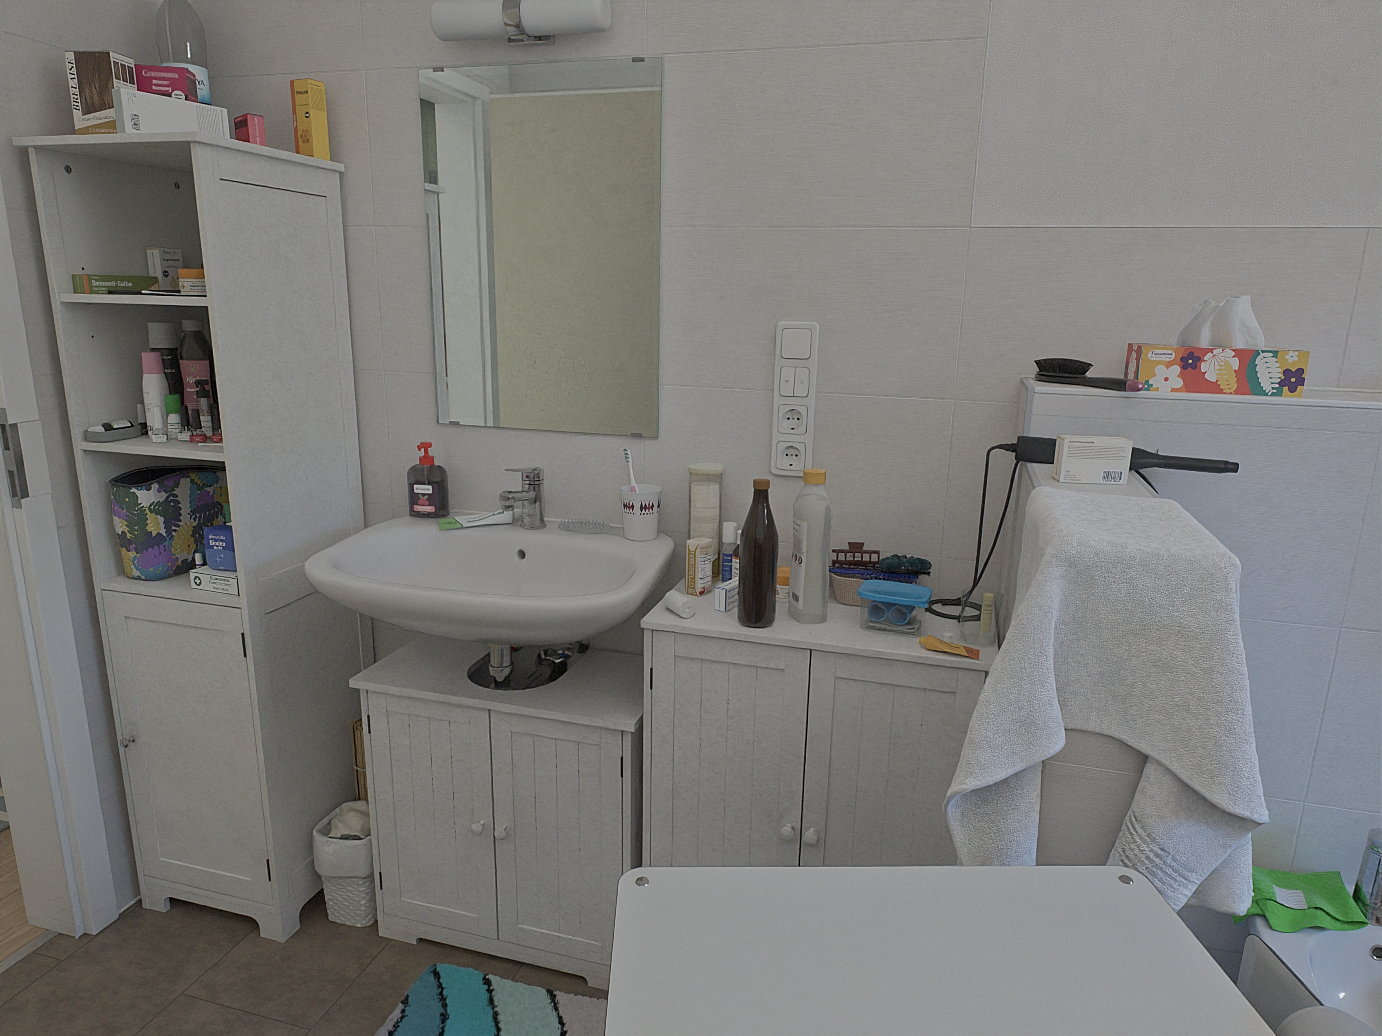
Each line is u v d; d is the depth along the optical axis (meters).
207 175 1.526
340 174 1.852
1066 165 1.493
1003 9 1.467
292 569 1.810
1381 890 1.341
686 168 1.656
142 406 1.814
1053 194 1.508
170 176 1.869
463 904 1.830
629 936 0.676
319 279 1.820
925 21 1.493
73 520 1.780
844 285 1.626
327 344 1.860
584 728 1.647
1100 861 0.956
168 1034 1.646
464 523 1.825
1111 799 0.938
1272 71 1.387
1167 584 0.856
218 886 1.898
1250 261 1.444
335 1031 1.661
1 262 1.590
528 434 1.869
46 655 1.737
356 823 1.894
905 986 0.633
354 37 1.775
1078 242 1.505
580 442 1.841
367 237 1.868
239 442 1.646
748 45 1.578
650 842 1.660
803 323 1.652
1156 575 0.860
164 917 1.950
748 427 1.736
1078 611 0.897
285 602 1.799
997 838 0.935
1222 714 0.827
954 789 0.915
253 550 1.703
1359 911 1.334
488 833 1.765
